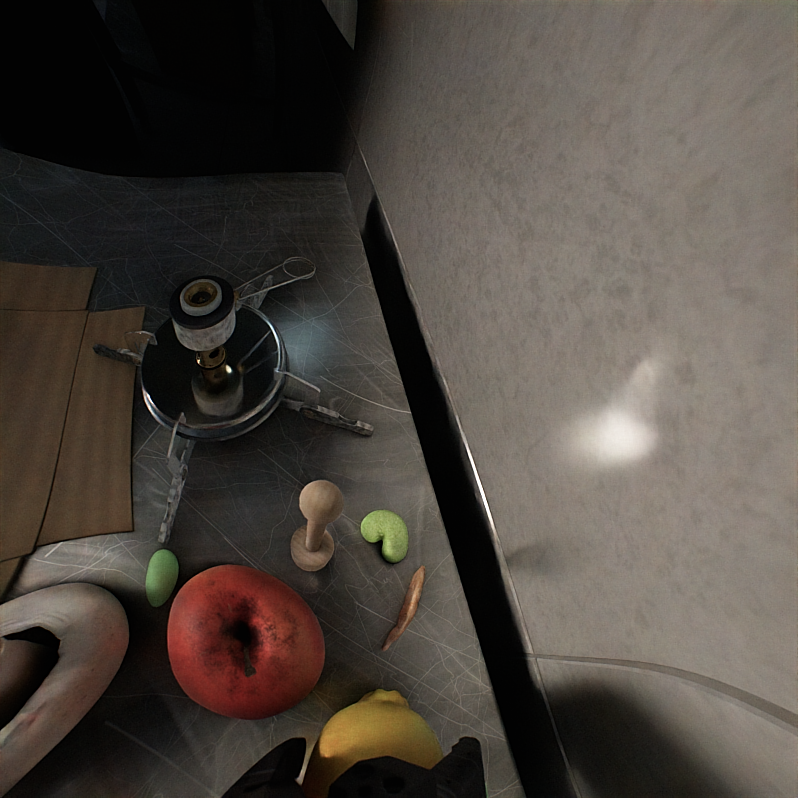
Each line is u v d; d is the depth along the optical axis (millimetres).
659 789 135
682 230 109
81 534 154
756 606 97
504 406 229
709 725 114
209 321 150
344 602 185
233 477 199
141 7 1080
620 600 149
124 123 1110
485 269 231
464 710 168
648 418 136
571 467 180
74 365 192
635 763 143
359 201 465
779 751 101
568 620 182
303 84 992
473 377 258
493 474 246
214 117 1477
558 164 158
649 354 133
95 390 190
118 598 148
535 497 208
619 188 130
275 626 126
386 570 199
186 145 1310
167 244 262
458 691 173
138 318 222
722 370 104
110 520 162
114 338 210
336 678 162
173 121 1374
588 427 168
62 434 173
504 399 228
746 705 105
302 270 285
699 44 99
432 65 249
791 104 84
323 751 115
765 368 91
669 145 107
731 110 92
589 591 168
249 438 213
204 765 131
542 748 203
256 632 127
